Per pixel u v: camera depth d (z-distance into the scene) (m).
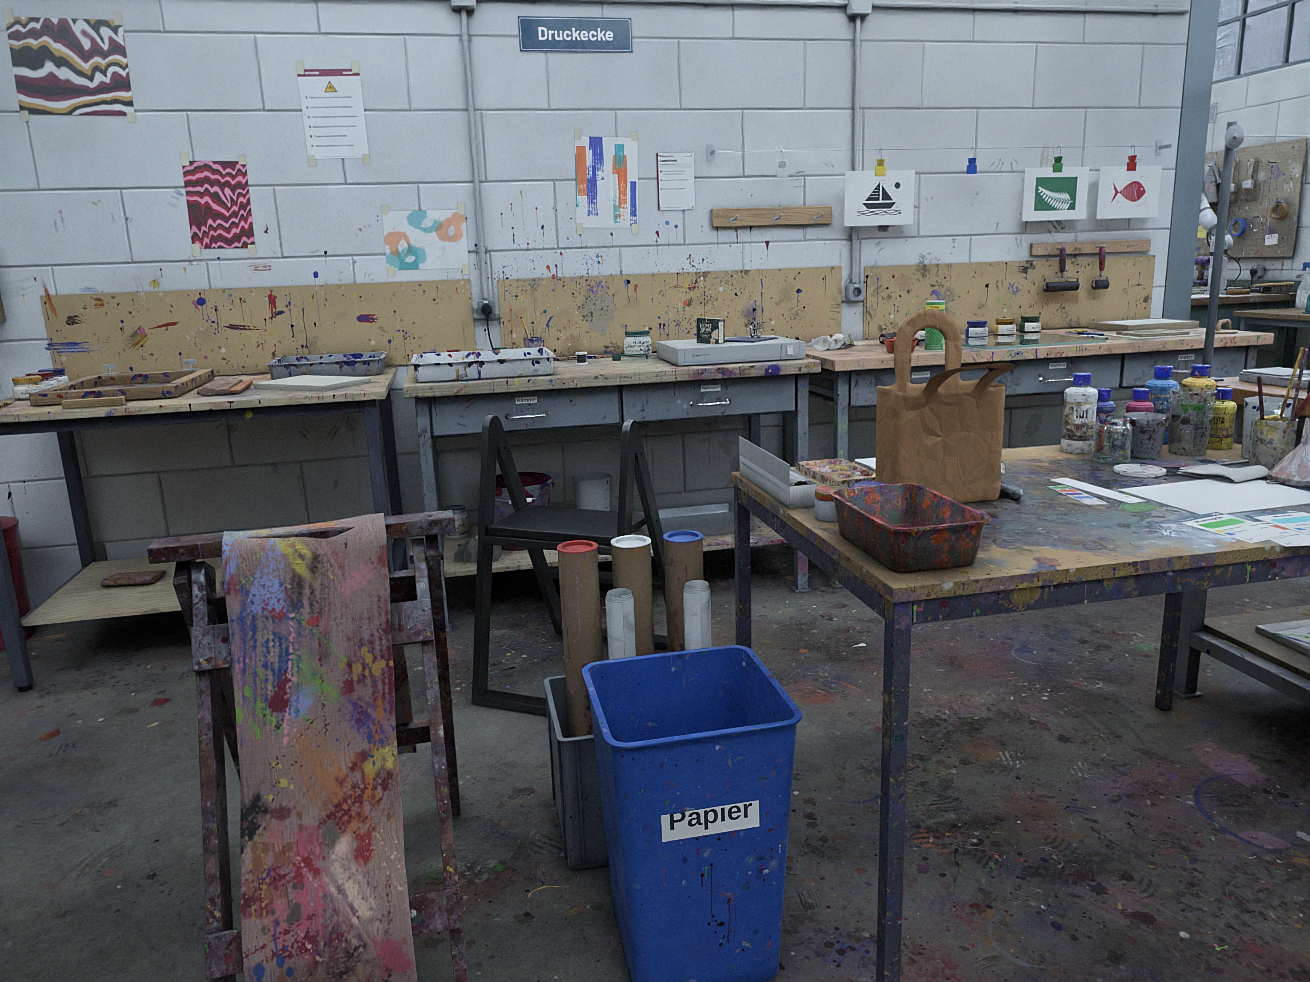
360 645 1.533
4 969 1.696
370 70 3.308
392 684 1.534
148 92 3.179
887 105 3.731
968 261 3.956
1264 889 1.786
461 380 3.030
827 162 3.730
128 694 2.798
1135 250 4.088
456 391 2.982
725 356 3.218
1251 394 2.212
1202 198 5.883
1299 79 5.544
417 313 3.520
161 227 3.278
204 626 1.491
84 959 1.714
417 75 3.344
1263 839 1.934
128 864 1.987
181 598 1.519
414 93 3.356
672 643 2.047
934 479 1.750
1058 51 3.831
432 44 3.332
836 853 1.939
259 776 1.472
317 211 3.373
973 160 3.776
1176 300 4.207
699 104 3.575
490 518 2.651
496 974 1.642
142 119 3.193
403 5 3.285
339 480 3.601
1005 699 2.572
